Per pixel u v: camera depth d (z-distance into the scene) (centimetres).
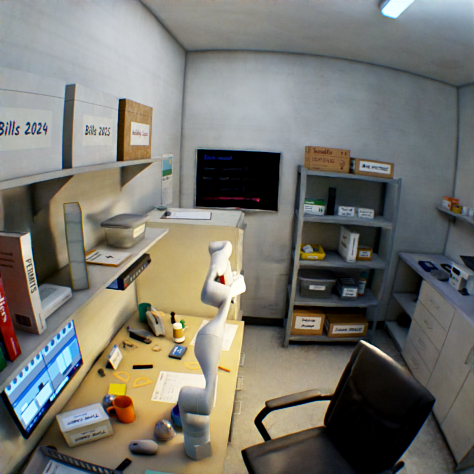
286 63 259.3
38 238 99.6
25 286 66.1
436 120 258.6
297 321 291.2
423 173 275.7
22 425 71.8
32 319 68.9
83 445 91.7
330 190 267.3
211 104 276.0
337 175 247.3
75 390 122.1
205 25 196.3
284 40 223.7
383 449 101.0
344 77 257.9
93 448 91.6
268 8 162.0
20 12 60.6
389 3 117.7
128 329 175.8
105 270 117.3
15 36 63.6
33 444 82.8
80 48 103.2
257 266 316.2
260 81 266.5
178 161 287.1
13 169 55.7
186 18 181.0
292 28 194.4
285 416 206.2
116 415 108.6
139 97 177.7
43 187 92.9
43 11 71.4
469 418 135.1
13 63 67.8
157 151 226.0
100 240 150.9
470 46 140.9
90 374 134.2
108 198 156.2
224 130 282.2
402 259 299.2
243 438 185.0
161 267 196.7
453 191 276.7
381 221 261.5
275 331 323.2
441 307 203.7
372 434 109.8
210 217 205.0
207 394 89.0
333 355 281.1
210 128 282.6
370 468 104.1
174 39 222.4
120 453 92.3
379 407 109.5
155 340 170.3
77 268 96.6
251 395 228.8
